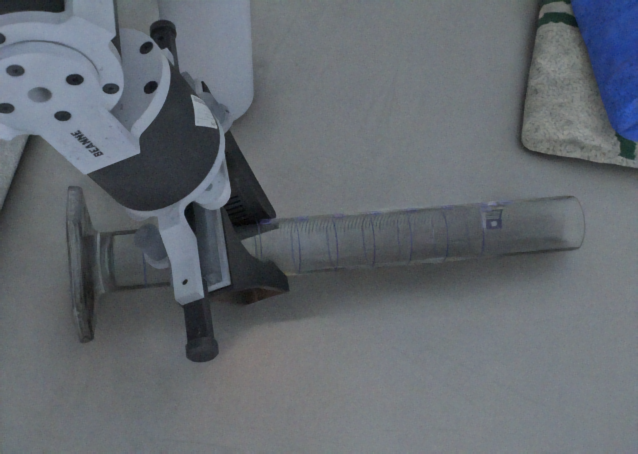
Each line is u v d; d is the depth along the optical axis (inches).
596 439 18.91
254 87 23.65
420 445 18.77
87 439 18.72
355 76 23.91
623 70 21.73
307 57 24.22
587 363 19.78
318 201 21.85
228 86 21.74
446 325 20.19
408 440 18.82
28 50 12.33
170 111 14.79
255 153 22.55
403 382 19.48
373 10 25.15
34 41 12.55
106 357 19.66
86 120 13.53
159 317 20.18
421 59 24.25
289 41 24.50
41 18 12.24
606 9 22.90
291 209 21.72
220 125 16.55
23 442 18.67
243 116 23.15
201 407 19.11
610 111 21.88
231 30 20.41
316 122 23.09
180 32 20.33
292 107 23.33
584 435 18.94
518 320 20.29
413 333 20.08
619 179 22.33
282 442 18.75
